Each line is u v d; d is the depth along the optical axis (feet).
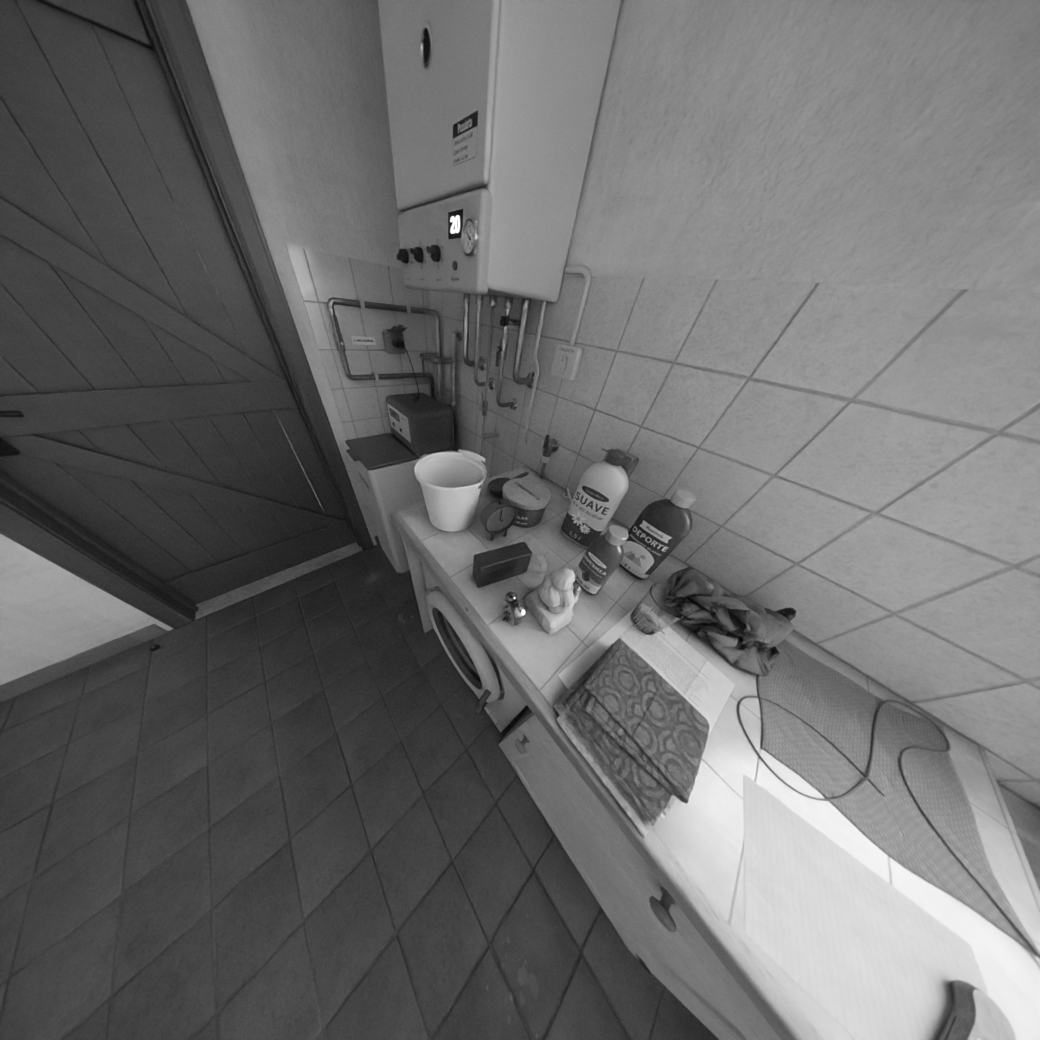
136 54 1.763
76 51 1.639
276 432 3.641
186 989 1.932
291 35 1.954
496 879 2.535
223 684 3.484
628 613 1.819
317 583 4.859
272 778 2.874
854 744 1.341
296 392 3.425
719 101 1.272
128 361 2.499
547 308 2.371
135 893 2.216
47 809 2.490
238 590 4.560
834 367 1.311
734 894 0.925
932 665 1.429
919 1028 0.755
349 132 2.408
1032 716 1.238
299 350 3.062
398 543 4.654
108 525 3.048
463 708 3.614
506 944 2.266
